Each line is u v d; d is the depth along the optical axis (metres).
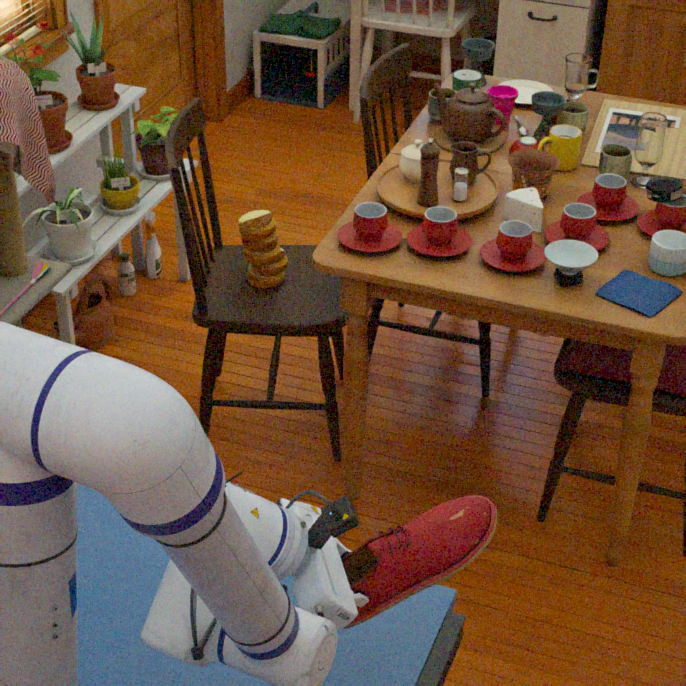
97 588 2.234
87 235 3.726
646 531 3.460
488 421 3.839
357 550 1.931
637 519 3.498
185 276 4.428
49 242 3.802
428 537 1.913
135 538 2.336
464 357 4.100
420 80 5.856
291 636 1.633
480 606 3.229
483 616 3.202
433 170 3.202
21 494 1.271
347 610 1.812
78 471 1.206
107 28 4.408
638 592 3.277
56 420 1.196
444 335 3.880
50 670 1.381
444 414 3.860
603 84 5.165
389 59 3.780
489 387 3.918
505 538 3.430
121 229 3.911
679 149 3.593
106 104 4.075
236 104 5.575
